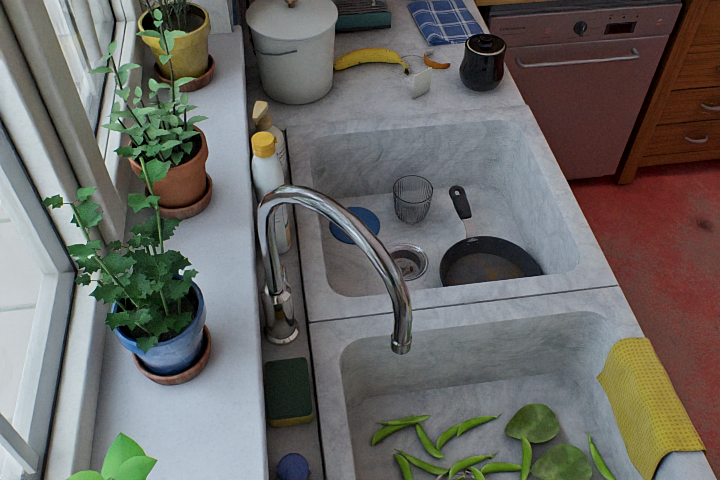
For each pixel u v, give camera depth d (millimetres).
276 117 1439
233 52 1284
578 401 1185
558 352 1176
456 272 1372
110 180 878
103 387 811
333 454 928
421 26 1661
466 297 1107
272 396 968
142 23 1141
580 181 2611
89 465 742
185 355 778
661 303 2227
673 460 938
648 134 2400
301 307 1111
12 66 646
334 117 1440
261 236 892
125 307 759
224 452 758
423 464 1097
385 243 1430
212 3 1278
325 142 1393
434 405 1179
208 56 1203
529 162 1367
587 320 1108
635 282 2284
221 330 866
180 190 949
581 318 1106
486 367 1177
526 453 1097
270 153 1038
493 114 1426
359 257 1403
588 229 1209
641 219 2479
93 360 797
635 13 1990
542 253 1339
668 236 2424
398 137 1413
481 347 1127
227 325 871
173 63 1151
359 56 1546
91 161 801
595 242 1189
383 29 1670
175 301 794
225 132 1127
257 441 767
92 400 777
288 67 1383
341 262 1393
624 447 1073
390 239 1438
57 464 696
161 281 704
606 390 1109
